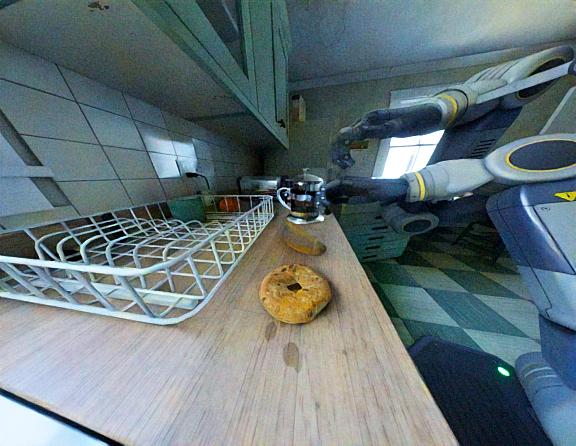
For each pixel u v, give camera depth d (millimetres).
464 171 165
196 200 375
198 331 141
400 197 207
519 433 367
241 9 382
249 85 453
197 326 146
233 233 378
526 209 138
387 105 1758
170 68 313
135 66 305
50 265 113
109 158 377
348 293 181
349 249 286
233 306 167
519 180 142
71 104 313
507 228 157
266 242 323
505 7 1019
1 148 240
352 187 237
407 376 107
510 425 379
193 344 130
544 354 141
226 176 906
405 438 82
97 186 359
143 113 446
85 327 147
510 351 689
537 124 1594
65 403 97
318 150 1270
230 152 932
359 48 1327
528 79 143
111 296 180
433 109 182
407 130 187
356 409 92
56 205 305
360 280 203
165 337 136
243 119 607
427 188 182
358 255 1317
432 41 1273
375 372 109
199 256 273
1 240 242
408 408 92
